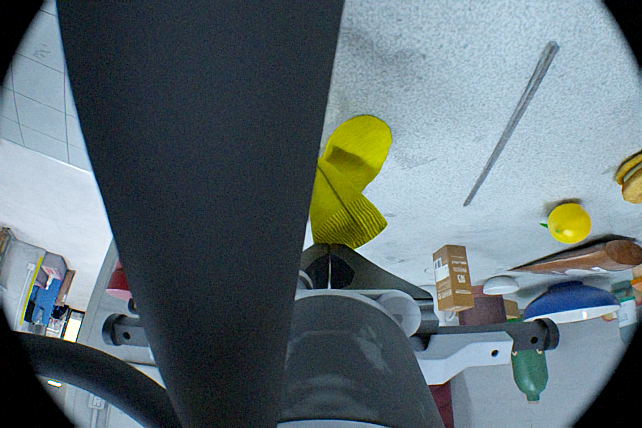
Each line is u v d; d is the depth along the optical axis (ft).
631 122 0.772
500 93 0.757
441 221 1.438
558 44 0.612
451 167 1.057
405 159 1.034
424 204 1.302
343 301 0.279
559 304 2.093
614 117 0.770
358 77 0.753
